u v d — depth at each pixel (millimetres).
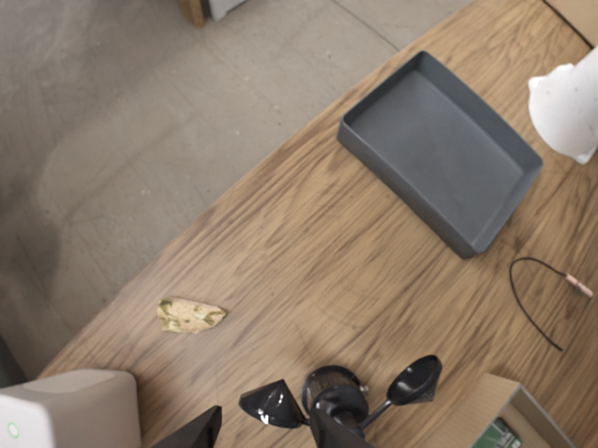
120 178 1328
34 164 1314
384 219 474
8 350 1123
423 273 462
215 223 457
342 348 434
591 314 465
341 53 1524
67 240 1257
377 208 477
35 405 215
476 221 480
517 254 477
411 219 477
